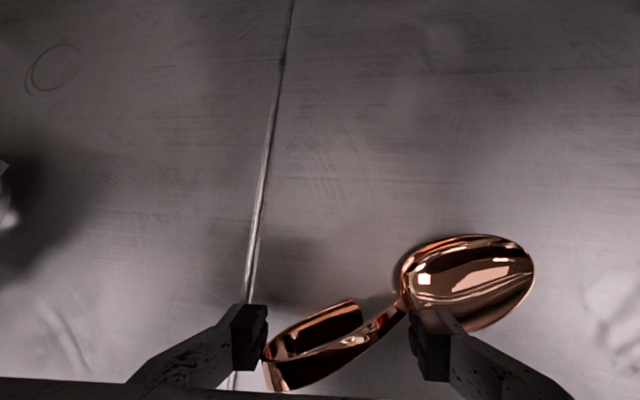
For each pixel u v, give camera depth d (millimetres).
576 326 96
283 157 139
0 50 220
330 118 142
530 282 95
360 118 138
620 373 90
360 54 151
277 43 166
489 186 116
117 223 146
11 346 134
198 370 71
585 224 105
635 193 105
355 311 108
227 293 123
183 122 160
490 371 64
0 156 180
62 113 182
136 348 122
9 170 174
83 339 128
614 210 105
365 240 119
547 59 130
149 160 155
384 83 142
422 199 120
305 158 137
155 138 160
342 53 154
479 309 99
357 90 144
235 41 173
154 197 147
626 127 113
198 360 71
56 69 198
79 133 173
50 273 143
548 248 105
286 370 69
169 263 133
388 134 133
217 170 144
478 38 140
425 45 145
